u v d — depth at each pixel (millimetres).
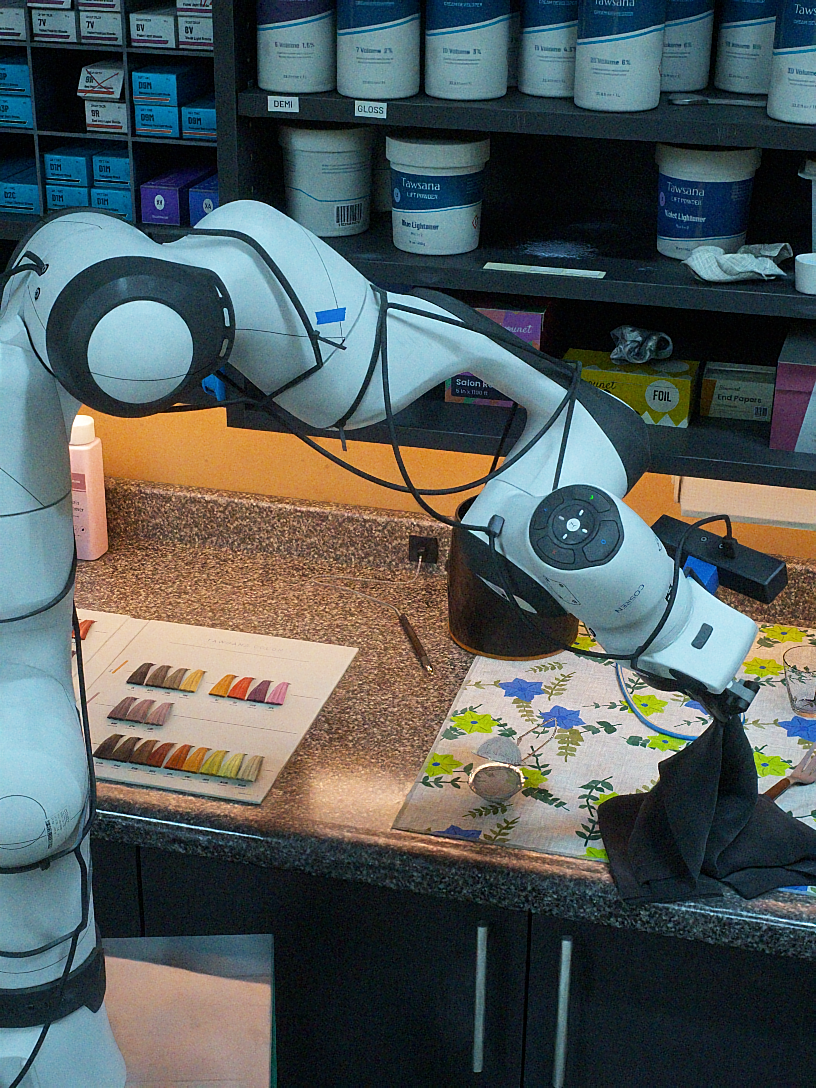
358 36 1608
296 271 1155
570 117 1583
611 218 1863
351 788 1677
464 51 1610
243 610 2030
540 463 1330
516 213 1880
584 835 1605
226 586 2089
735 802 1568
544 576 1272
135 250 1106
